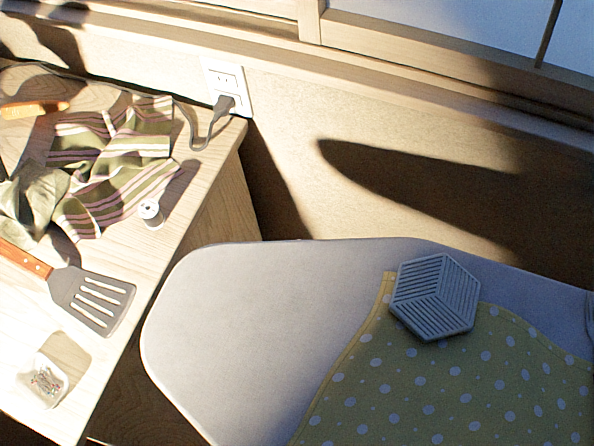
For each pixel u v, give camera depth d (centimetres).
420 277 62.0
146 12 77.6
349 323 61.5
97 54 89.9
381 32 65.7
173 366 60.4
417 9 63.4
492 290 62.0
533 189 75.8
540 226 82.4
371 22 66.7
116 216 79.5
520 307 60.7
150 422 89.9
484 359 58.1
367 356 59.4
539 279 62.2
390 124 76.9
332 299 63.0
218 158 83.8
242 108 86.5
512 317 60.0
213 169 82.9
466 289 61.2
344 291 63.4
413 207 92.4
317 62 71.7
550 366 56.9
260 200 112.2
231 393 58.5
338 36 69.0
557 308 60.2
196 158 84.2
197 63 82.0
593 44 56.8
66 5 82.8
